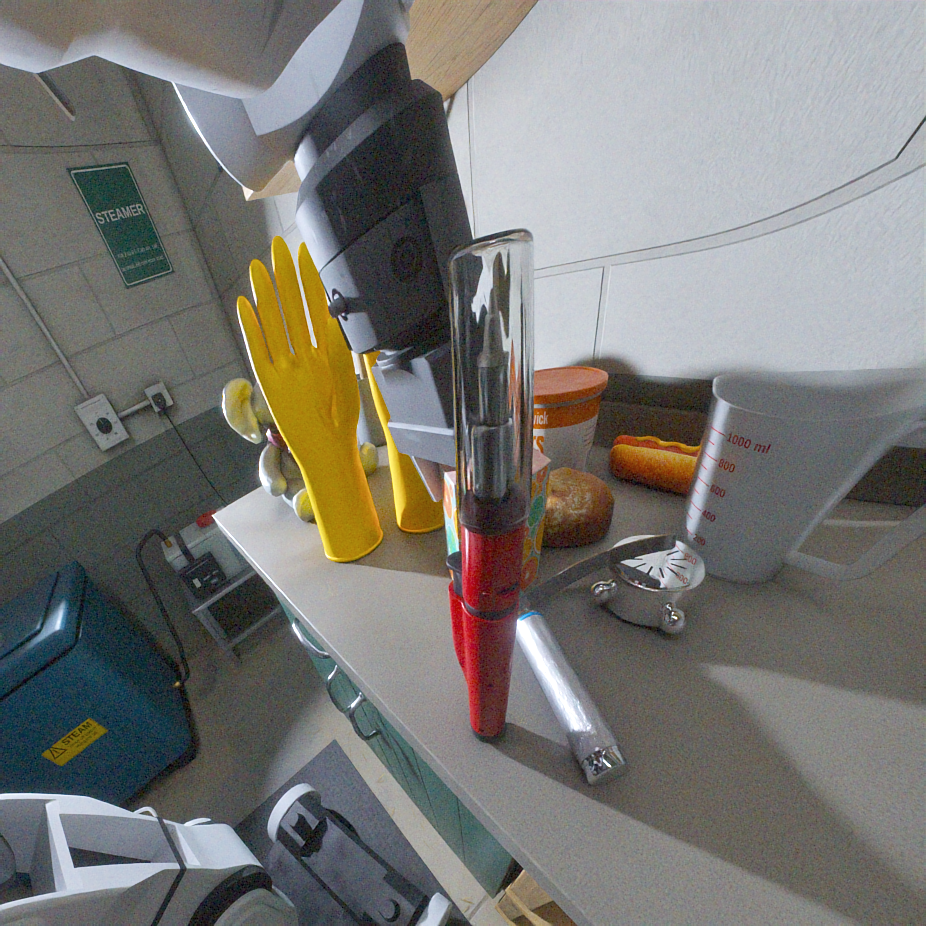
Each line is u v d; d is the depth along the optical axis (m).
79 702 0.967
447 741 0.242
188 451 1.422
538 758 0.217
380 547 0.440
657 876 0.157
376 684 0.293
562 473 0.333
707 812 0.168
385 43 0.103
